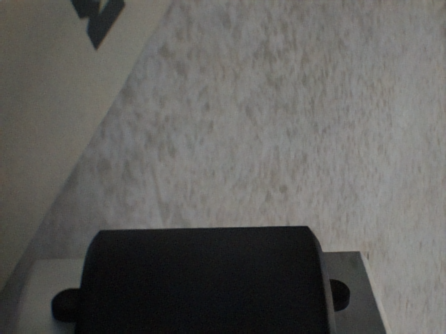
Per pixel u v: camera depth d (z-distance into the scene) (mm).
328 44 305
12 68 160
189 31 219
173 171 213
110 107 189
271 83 263
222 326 88
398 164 384
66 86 174
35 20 166
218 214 234
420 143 416
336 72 313
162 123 208
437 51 442
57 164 172
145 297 89
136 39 196
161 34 207
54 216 173
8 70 159
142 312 88
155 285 91
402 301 392
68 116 175
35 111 166
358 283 133
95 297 89
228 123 239
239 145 245
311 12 291
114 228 191
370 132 348
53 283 127
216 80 232
